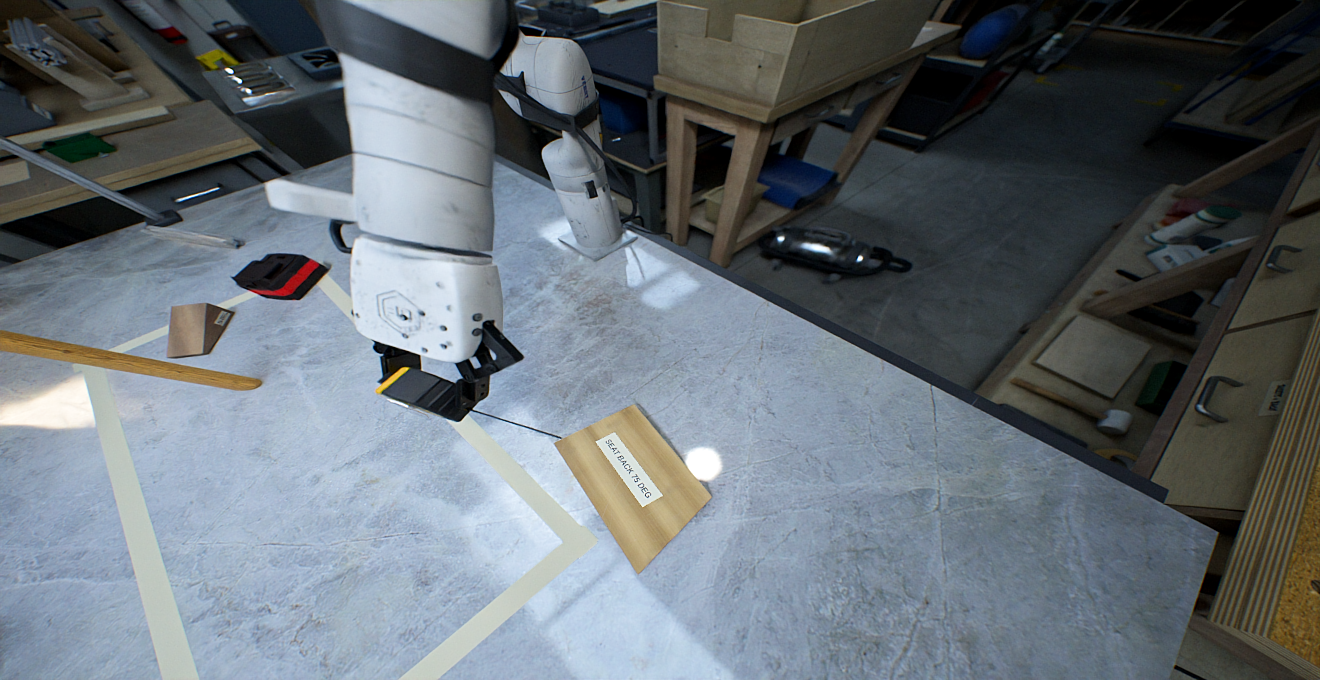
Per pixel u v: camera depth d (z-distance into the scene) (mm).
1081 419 1030
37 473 433
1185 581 336
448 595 349
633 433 420
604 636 327
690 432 436
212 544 382
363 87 149
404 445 438
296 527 389
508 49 183
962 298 1591
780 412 447
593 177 479
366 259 206
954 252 1762
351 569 364
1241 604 324
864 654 314
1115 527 364
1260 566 337
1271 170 2070
